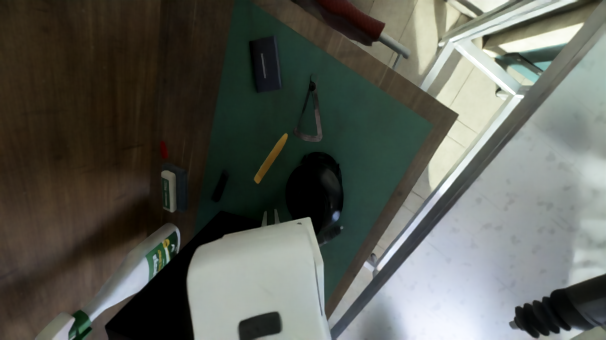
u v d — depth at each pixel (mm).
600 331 1139
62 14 270
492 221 416
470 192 408
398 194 402
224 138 442
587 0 545
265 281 92
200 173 491
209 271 88
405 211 1276
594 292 126
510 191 391
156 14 386
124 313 279
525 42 736
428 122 348
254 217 493
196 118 446
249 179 462
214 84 413
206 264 89
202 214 526
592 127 335
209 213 520
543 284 434
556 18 628
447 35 898
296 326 98
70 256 407
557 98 333
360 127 374
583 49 315
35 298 375
